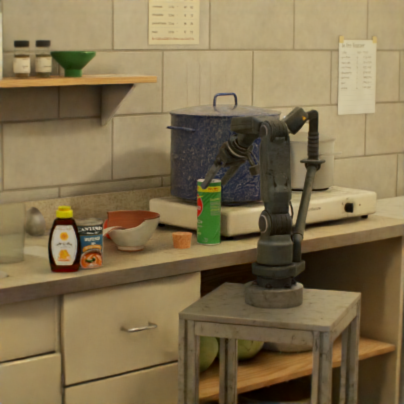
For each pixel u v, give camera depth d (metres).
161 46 3.813
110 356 3.020
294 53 4.228
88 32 3.613
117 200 3.735
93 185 3.693
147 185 3.839
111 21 3.667
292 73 4.232
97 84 3.659
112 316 3.010
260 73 4.125
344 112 4.438
